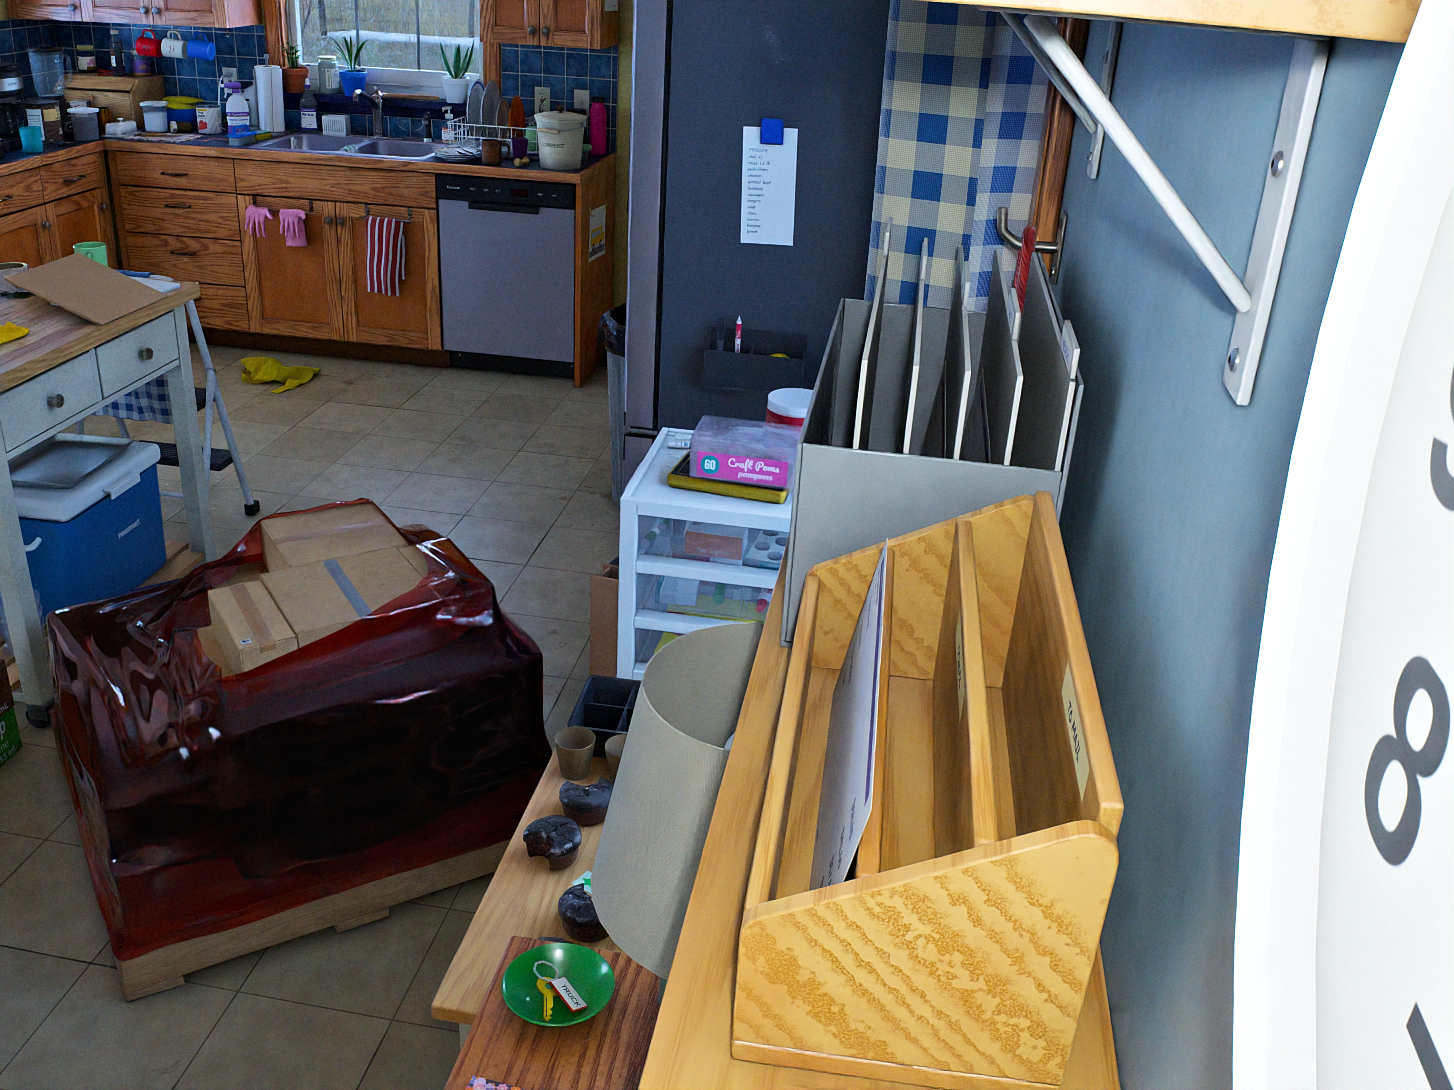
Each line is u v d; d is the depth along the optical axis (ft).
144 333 10.566
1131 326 2.014
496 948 4.971
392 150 18.535
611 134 18.406
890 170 3.287
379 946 8.056
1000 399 2.349
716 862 1.787
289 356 18.663
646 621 6.545
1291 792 0.672
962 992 1.376
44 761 9.551
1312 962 0.651
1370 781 0.610
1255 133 1.377
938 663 2.104
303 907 7.904
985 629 2.145
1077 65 1.199
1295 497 0.674
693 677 3.589
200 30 18.643
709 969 1.599
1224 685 1.264
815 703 2.116
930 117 3.186
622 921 3.274
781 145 8.008
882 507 2.194
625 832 3.248
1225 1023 1.122
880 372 3.132
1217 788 1.244
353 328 18.210
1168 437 1.655
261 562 9.230
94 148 17.323
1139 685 1.655
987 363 2.796
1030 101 3.350
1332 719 0.671
